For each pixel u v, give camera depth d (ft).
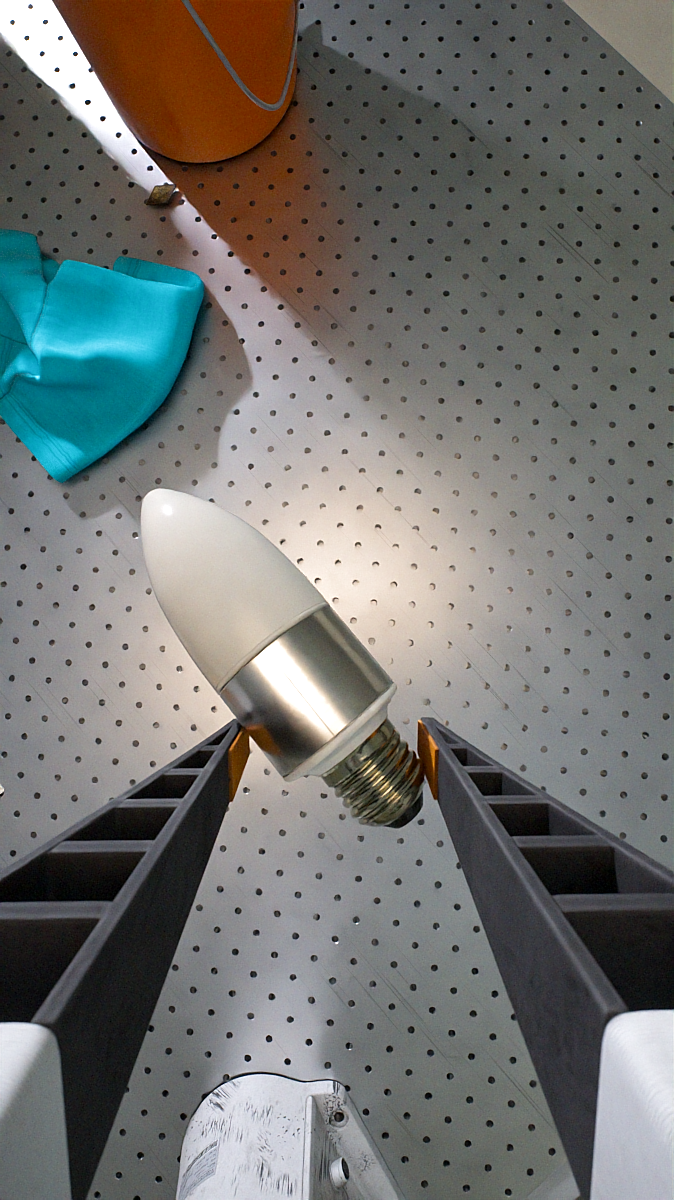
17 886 0.236
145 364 1.388
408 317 1.475
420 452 1.452
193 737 1.416
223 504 1.459
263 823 1.393
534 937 0.214
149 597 1.449
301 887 1.377
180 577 0.425
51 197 1.546
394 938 1.358
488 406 1.448
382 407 1.460
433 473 1.441
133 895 0.217
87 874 0.254
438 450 1.445
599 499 1.417
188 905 0.295
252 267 1.505
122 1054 0.203
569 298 1.460
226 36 1.200
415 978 1.349
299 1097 1.300
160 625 1.442
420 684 1.402
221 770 0.382
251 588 0.417
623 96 1.496
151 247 1.522
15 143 1.564
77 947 0.206
